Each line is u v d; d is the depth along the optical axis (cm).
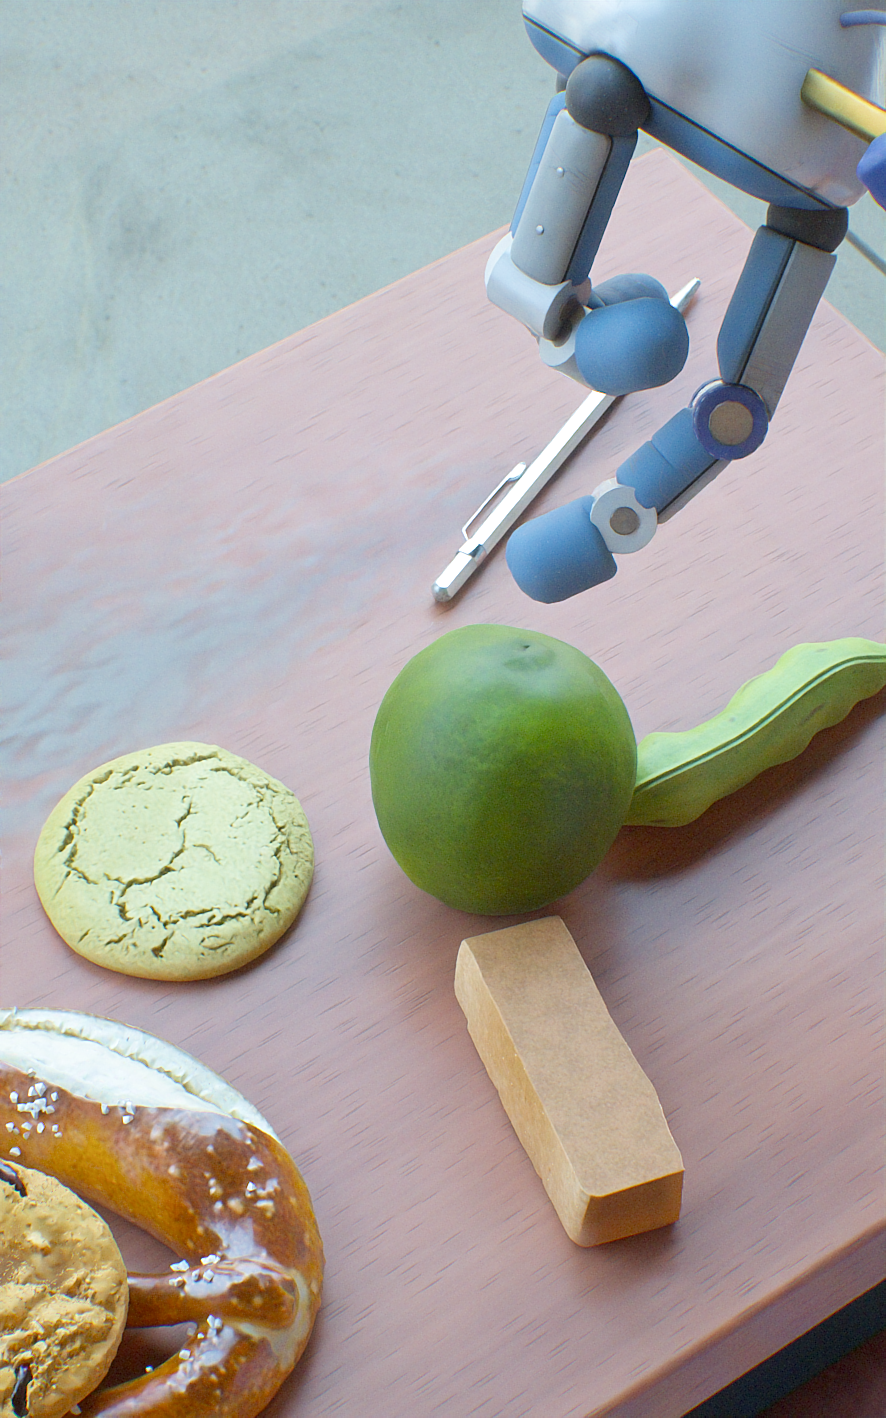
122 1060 92.5
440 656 94.8
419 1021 96.3
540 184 83.7
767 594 105.3
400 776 94.4
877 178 78.6
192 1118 90.9
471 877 94.6
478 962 94.3
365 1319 91.0
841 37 82.7
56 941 97.7
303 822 99.4
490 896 95.1
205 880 97.5
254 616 104.6
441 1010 96.6
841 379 110.4
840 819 100.5
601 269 113.1
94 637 104.1
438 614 104.7
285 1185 90.6
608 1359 90.4
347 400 109.7
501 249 88.4
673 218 114.5
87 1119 91.1
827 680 100.4
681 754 98.5
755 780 101.3
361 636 104.2
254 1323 88.3
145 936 96.7
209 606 104.8
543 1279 91.7
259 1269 88.3
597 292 88.9
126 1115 91.0
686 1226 92.7
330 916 98.3
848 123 80.4
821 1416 207.8
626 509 87.2
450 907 97.4
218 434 108.8
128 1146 90.8
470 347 111.1
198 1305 88.5
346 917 98.3
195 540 106.3
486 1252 92.2
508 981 94.0
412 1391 89.8
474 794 93.2
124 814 98.8
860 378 110.5
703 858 99.6
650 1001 96.8
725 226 114.3
